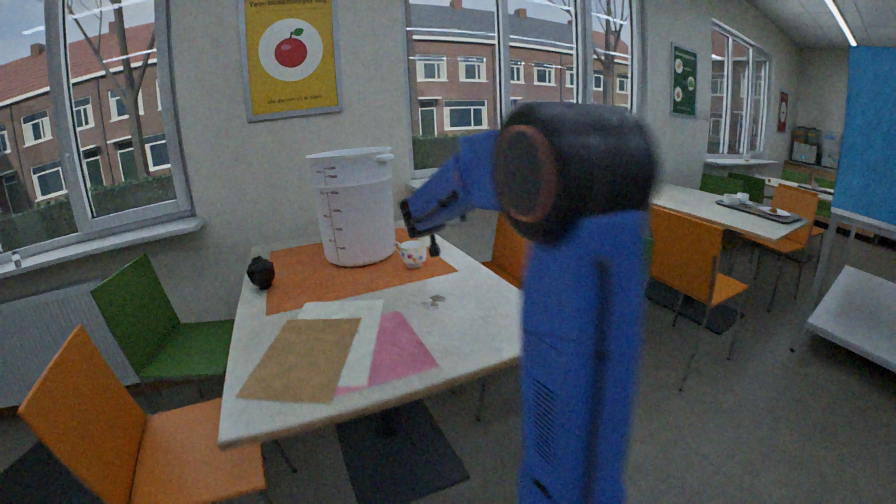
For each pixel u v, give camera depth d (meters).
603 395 0.308
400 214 1.946
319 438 1.408
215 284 1.623
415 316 0.926
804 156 4.001
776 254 3.029
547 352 0.329
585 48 2.168
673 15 2.332
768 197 3.559
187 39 1.207
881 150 1.002
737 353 1.715
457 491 1.170
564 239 0.280
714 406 1.391
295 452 1.327
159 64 1.221
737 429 1.236
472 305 0.968
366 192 1.150
